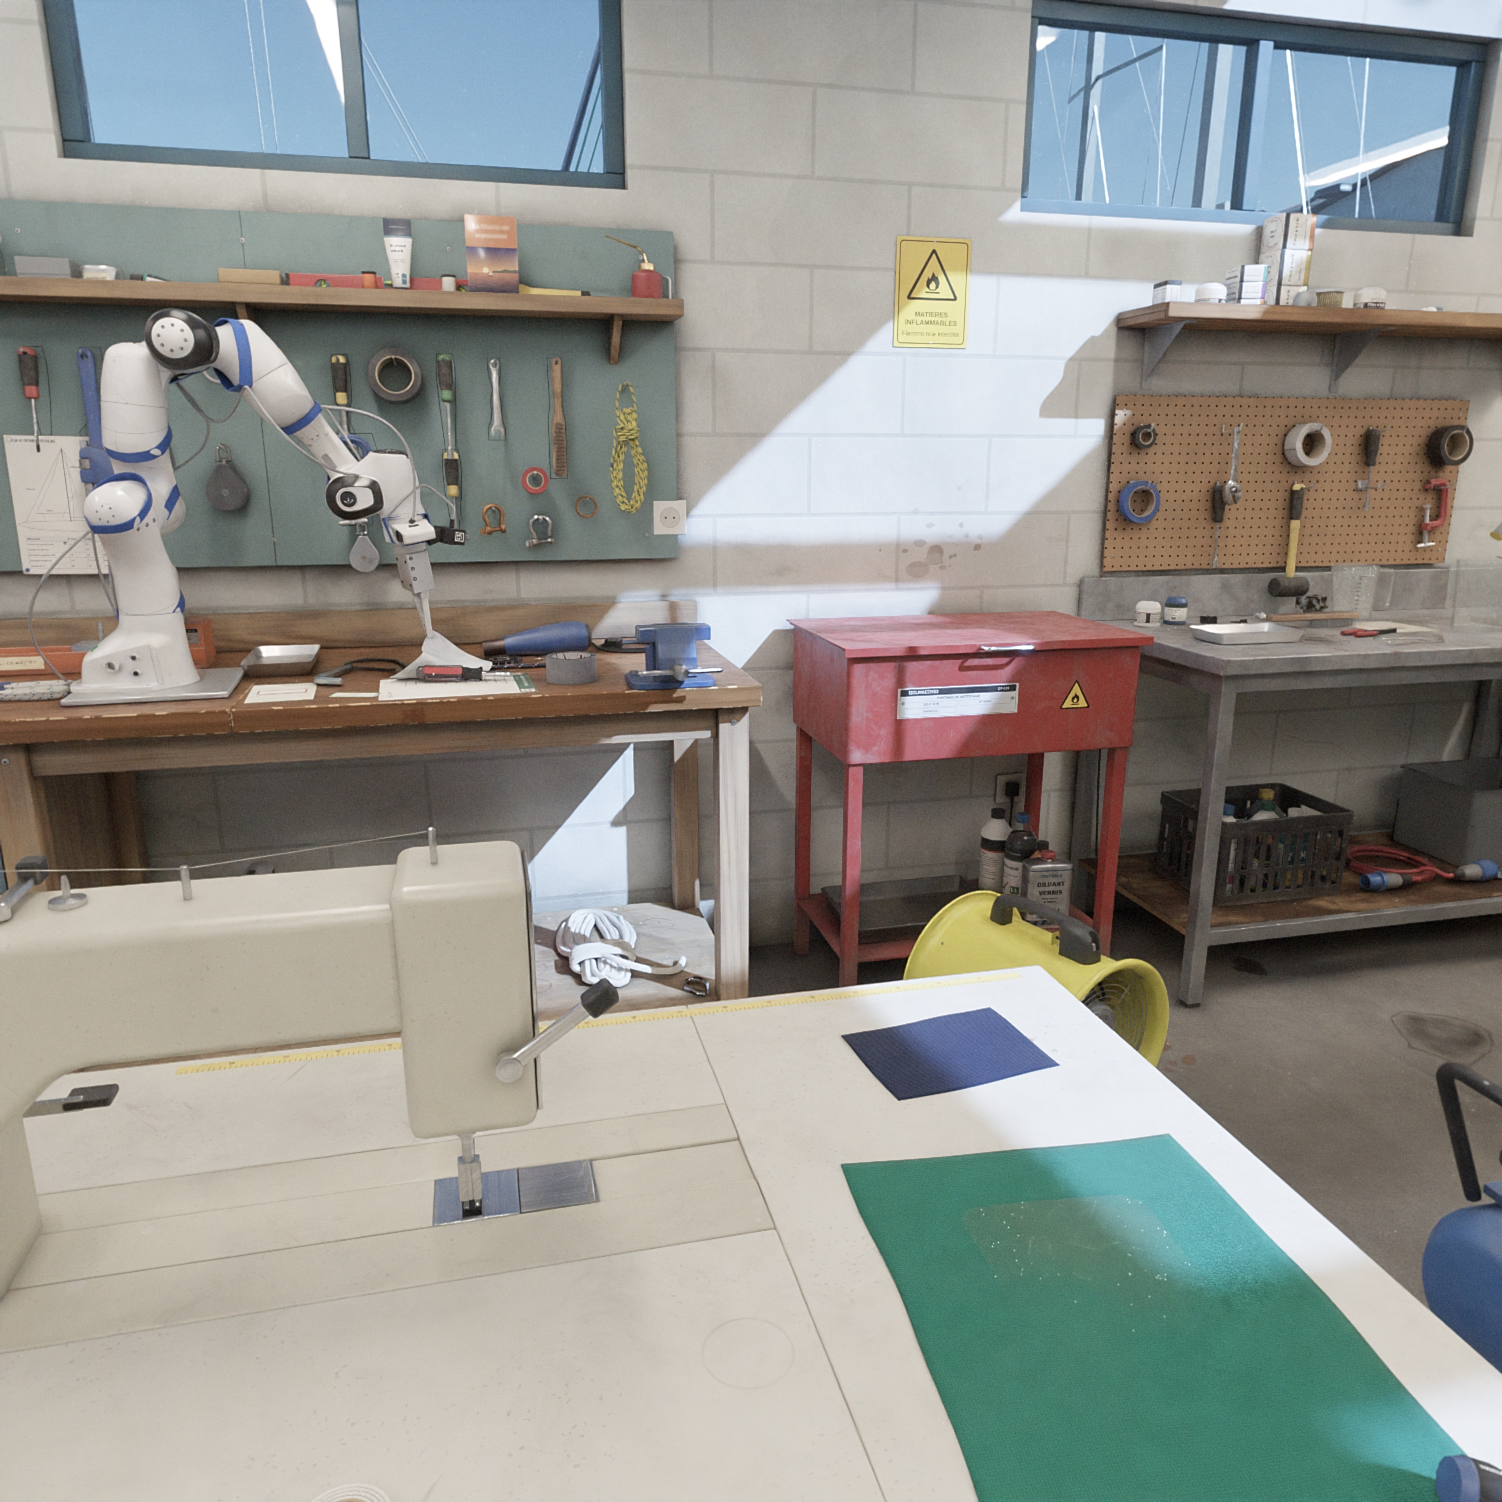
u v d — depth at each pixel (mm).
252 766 2738
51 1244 852
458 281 2503
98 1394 715
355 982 787
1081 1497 643
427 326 2557
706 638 2191
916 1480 655
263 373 2083
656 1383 724
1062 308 2934
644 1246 850
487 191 2548
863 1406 706
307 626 2667
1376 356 3186
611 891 3040
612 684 2261
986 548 3050
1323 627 3044
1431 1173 2172
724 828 2364
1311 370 3148
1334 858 3312
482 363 2604
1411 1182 2145
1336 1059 2585
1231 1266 827
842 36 2644
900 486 2950
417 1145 976
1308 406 3149
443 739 2196
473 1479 655
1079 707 2671
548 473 2699
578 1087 1065
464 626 2753
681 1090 1060
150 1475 658
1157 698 3294
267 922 766
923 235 2803
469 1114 829
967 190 2801
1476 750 3579
